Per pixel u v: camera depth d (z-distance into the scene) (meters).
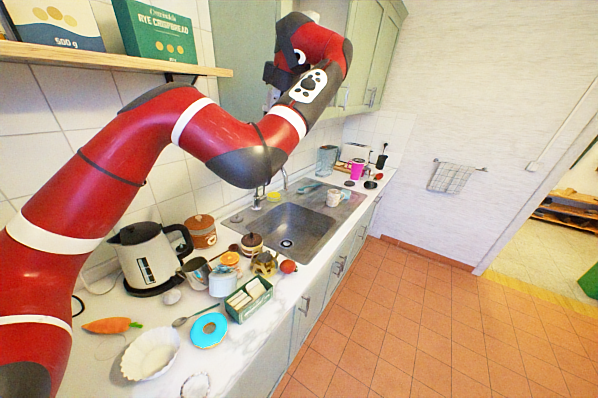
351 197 1.410
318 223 1.237
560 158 1.438
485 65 1.440
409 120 1.802
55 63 0.496
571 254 2.423
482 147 1.629
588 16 1.160
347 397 1.167
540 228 2.889
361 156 1.923
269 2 0.615
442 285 1.905
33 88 0.483
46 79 0.493
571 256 2.391
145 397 0.466
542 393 1.239
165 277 0.689
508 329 1.575
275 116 0.392
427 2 1.458
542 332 1.571
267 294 0.668
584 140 1.341
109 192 0.319
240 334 0.595
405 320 1.587
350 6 0.909
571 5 1.173
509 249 2.433
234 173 0.352
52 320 0.271
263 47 0.682
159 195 0.811
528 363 1.378
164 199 0.833
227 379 0.503
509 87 1.424
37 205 0.292
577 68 1.250
